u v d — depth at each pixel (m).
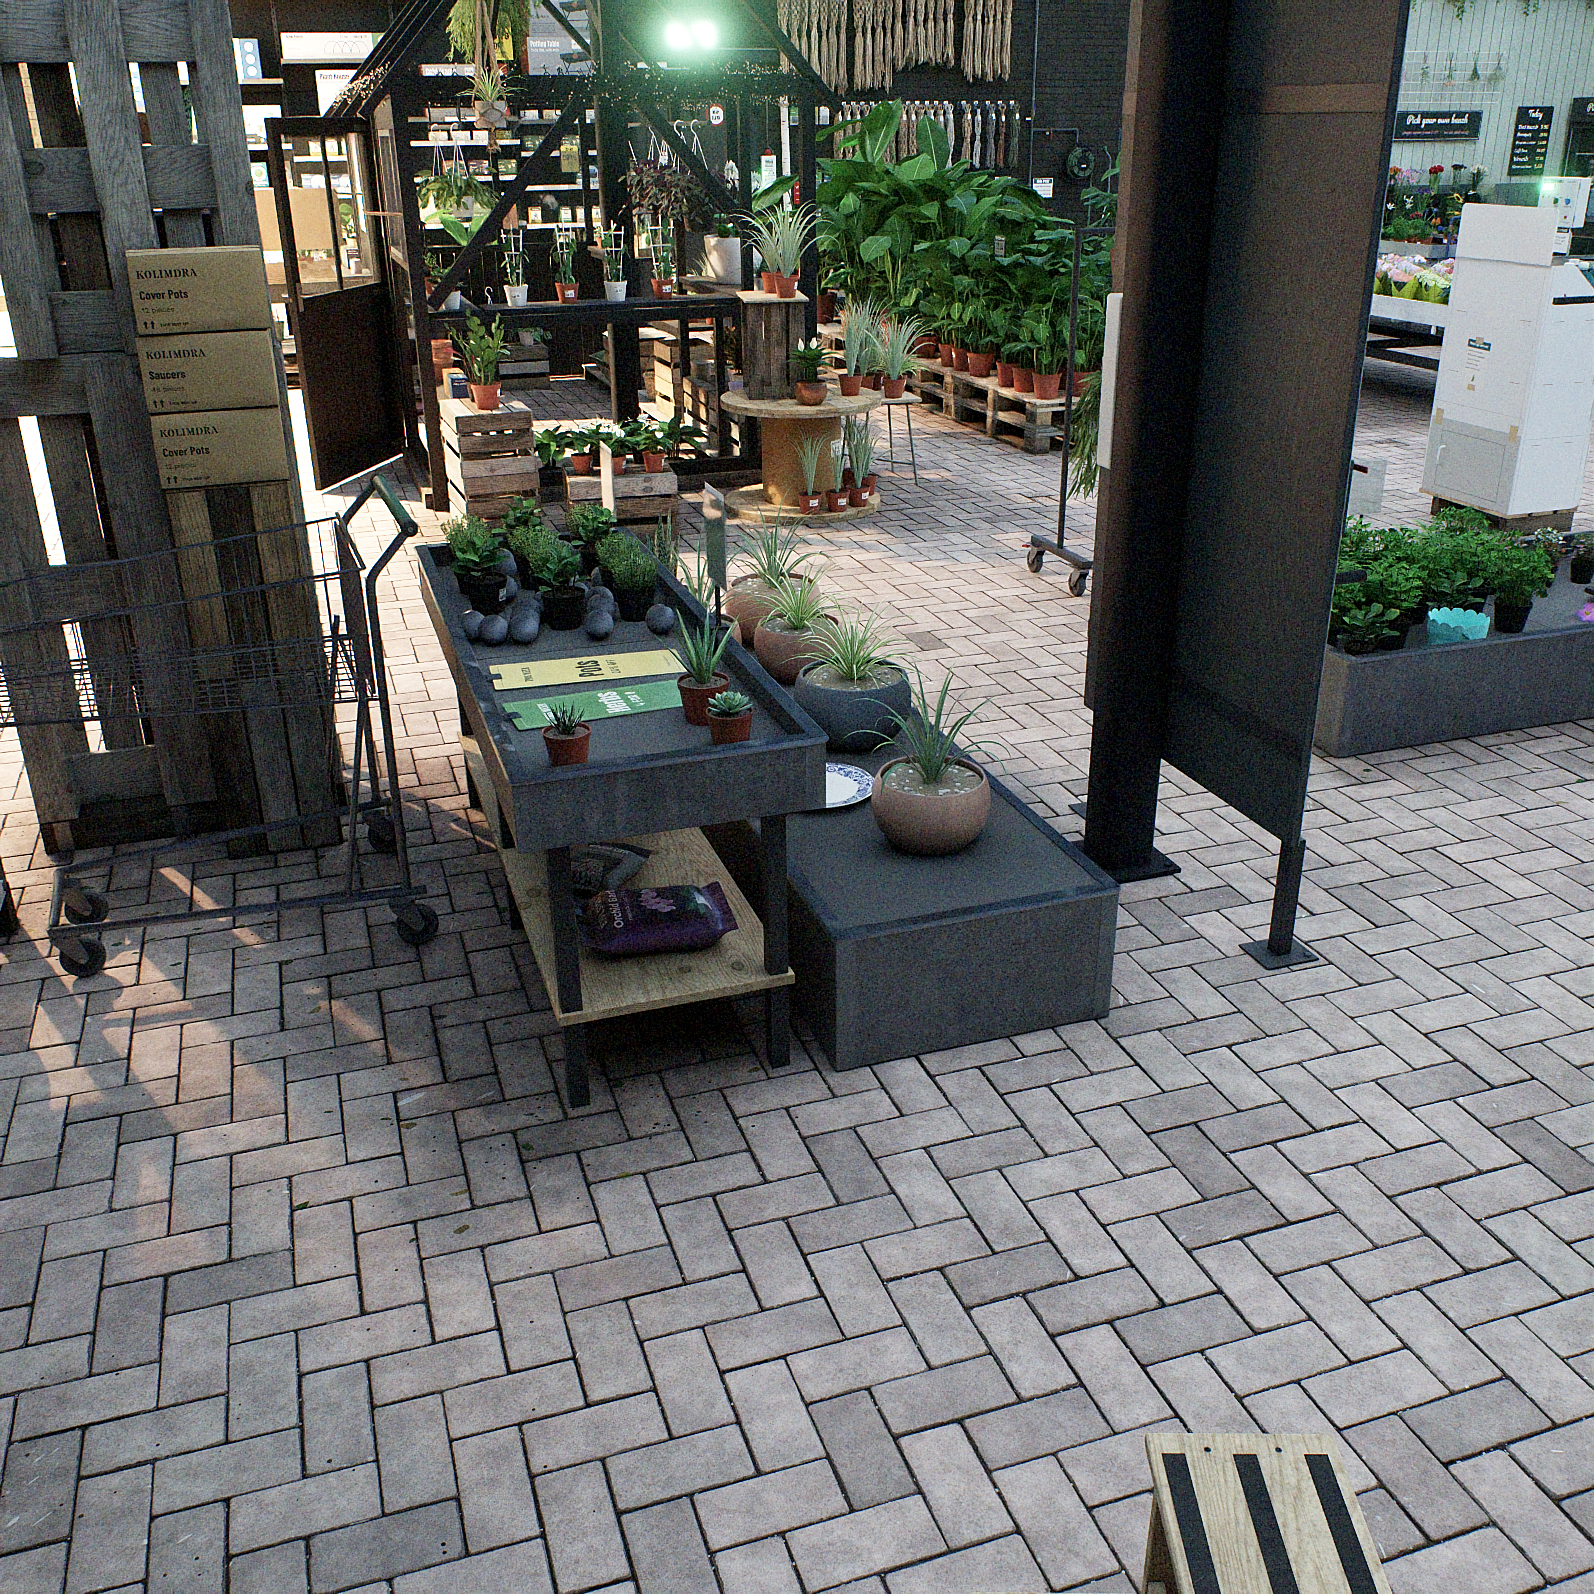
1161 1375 2.346
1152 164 3.243
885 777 3.170
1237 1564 1.465
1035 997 3.199
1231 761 3.535
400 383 8.749
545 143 7.203
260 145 12.538
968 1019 3.164
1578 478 6.964
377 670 3.328
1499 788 4.377
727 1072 3.114
